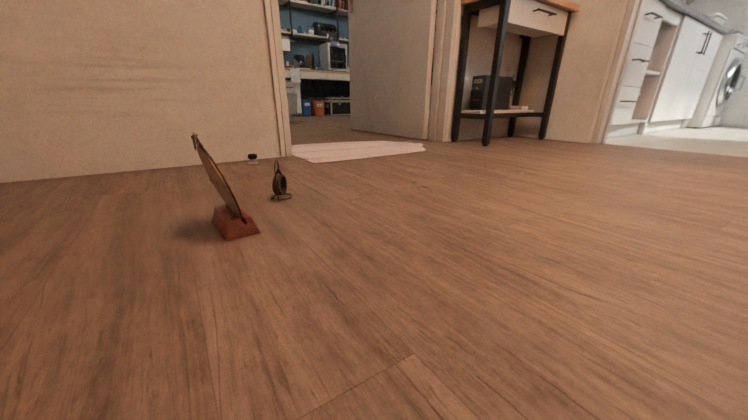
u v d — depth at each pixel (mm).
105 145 1049
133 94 1048
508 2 1504
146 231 592
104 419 241
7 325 342
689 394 264
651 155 1472
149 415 245
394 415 245
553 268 464
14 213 684
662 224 634
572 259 491
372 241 552
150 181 963
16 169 950
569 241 554
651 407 252
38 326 341
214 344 316
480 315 361
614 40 1698
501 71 2054
